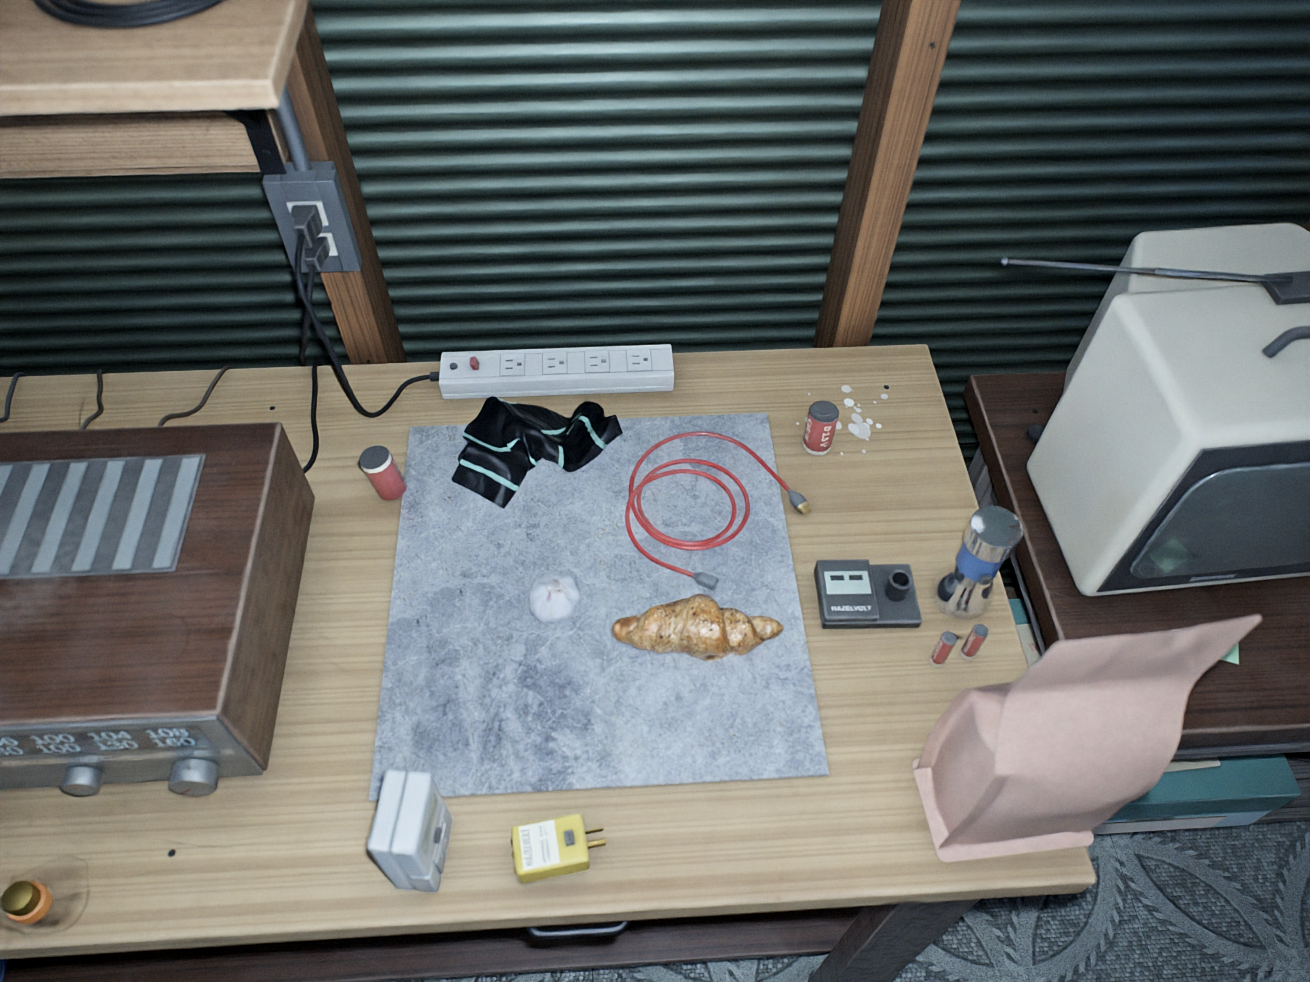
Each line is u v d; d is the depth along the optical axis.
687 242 1.222
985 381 1.273
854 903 0.855
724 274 1.272
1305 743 1.145
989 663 0.968
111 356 1.317
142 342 1.297
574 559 1.029
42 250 1.170
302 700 0.936
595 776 0.892
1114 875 1.681
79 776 0.830
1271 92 1.098
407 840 0.747
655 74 1.039
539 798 0.883
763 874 0.846
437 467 1.099
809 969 1.589
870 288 1.177
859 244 1.121
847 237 1.161
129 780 0.869
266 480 0.917
